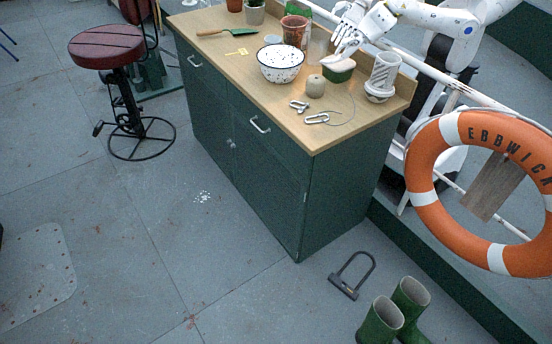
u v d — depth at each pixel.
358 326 1.554
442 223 1.362
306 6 1.497
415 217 1.979
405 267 1.759
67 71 2.970
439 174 1.411
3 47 2.951
